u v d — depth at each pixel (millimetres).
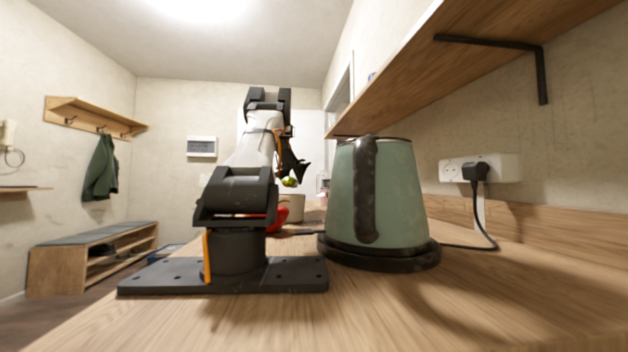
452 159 444
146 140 2202
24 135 1289
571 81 289
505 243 335
